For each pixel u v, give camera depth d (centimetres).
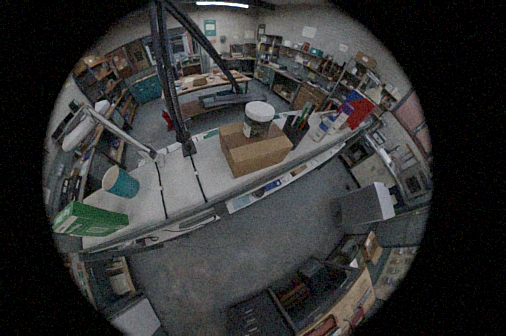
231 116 239.4
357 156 177.4
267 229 137.7
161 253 113.8
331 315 28.7
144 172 30.7
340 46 96.3
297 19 114.8
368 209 83.6
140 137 206.8
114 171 22.5
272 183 76.2
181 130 28.9
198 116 237.6
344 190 166.7
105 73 107.8
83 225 10.8
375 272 49.6
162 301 80.7
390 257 45.0
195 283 100.8
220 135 28.8
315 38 124.9
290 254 121.9
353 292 34.9
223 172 32.0
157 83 252.9
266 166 31.9
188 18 9.4
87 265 34.8
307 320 35.5
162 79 15.0
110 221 16.9
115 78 160.0
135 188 26.2
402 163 87.7
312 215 146.4
